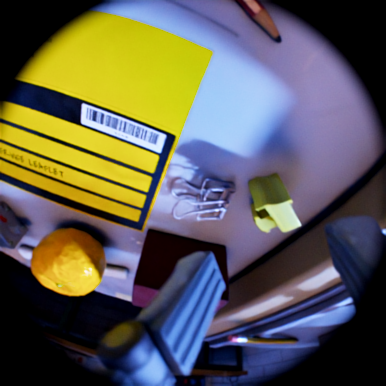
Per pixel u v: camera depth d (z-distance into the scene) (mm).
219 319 195
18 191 150
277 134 102
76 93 94
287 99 89
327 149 104
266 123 98
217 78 87
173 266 143
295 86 85
